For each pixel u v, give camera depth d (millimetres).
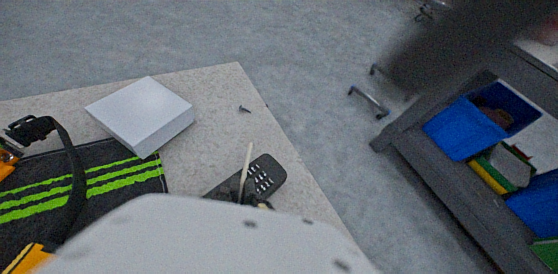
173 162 271
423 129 1306
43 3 1701
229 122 325
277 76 1775
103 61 1487
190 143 291
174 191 252
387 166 1469
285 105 1603
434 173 1190
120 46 1603
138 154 243
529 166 1181
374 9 3048
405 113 1243
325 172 1341
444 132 1203
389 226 1223
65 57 1439
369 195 1311
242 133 318
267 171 269
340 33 2429
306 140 1455
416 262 1138
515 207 1075
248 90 372
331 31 2412
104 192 233
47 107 279
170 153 277
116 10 1839
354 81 1956
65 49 1479
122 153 261
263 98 1598
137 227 61
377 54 2327
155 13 1929
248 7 2339
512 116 1241
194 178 265
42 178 228
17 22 1530
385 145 1428
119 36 1663
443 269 1146
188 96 337
